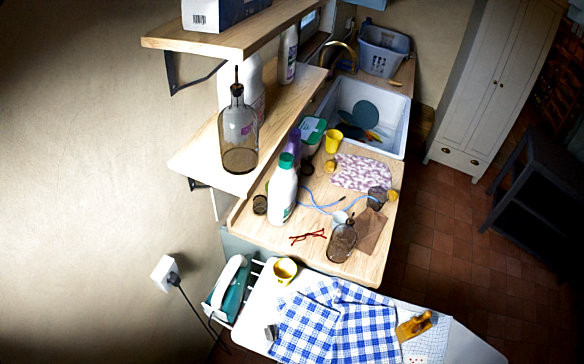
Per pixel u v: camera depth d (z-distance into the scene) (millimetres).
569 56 3022
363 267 1045
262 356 1584
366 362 836
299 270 1053
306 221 1158
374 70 1990
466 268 2069
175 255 870
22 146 289
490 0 1523
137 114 529
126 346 686
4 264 280
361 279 1019
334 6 1695
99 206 497
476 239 2261
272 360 1573
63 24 283
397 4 2241
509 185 2766
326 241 1107
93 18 331
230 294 911
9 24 194
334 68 2022
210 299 892
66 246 425
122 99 473
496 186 2512
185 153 709
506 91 1946
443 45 2328
